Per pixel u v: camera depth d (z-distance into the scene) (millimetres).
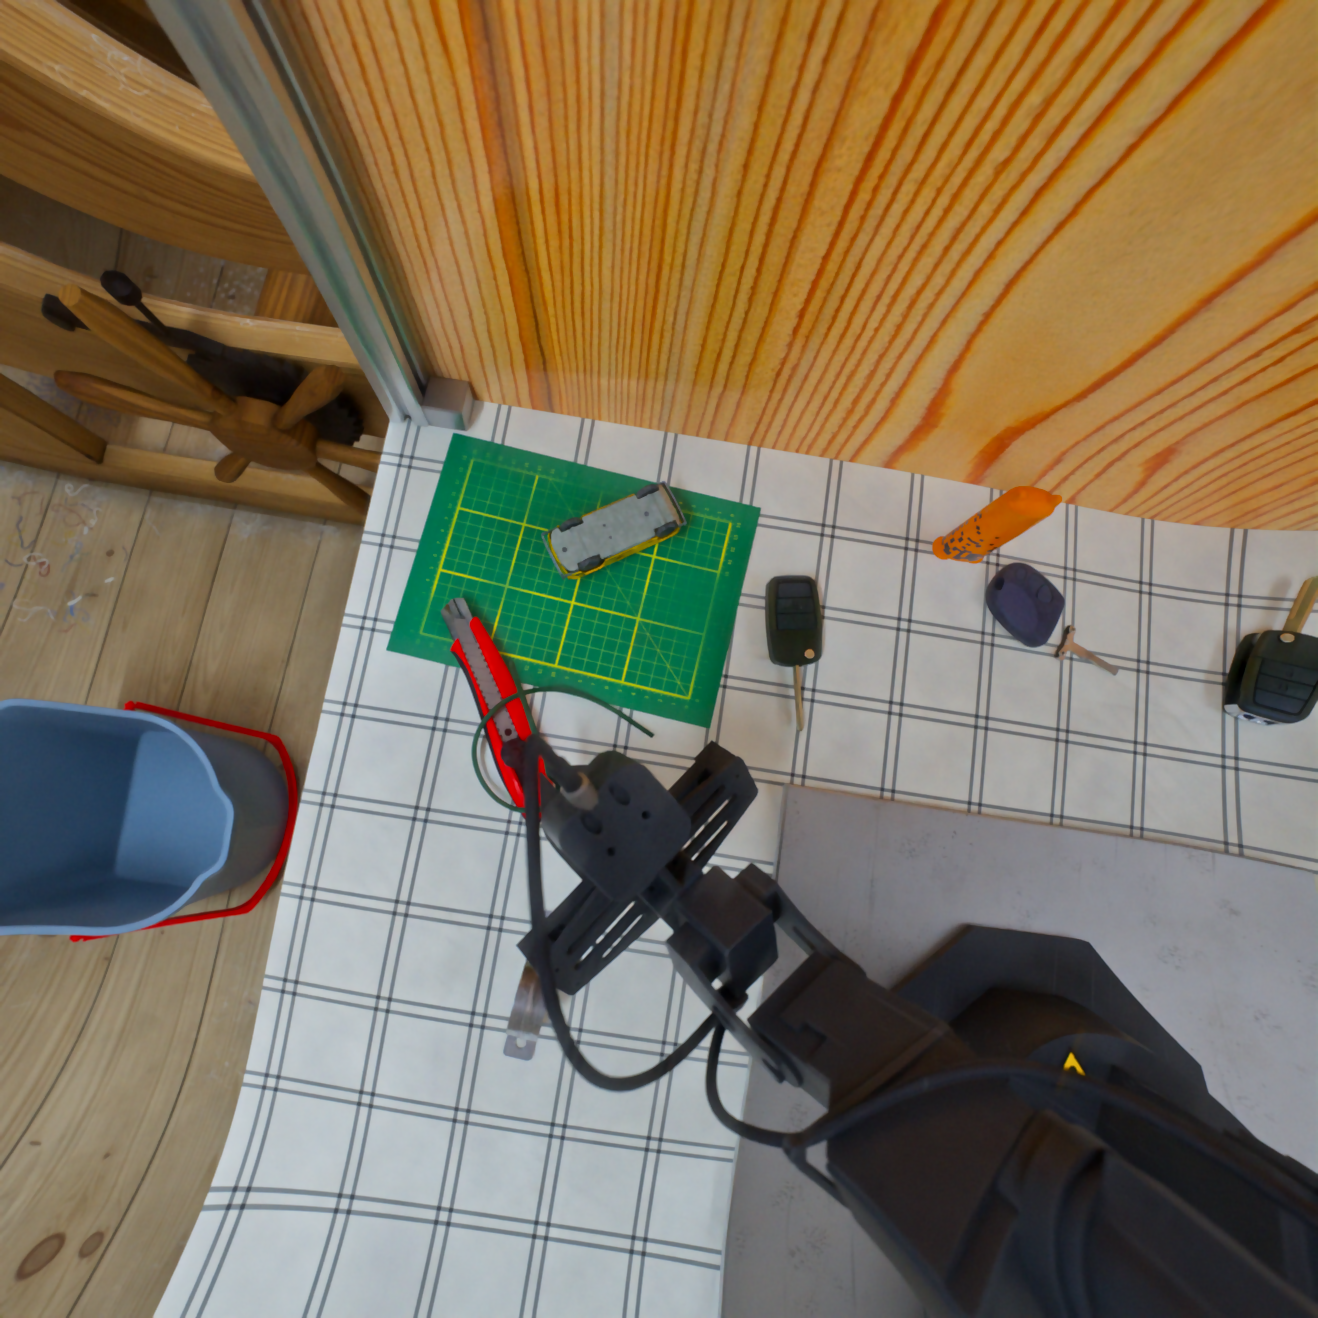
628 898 274
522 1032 411
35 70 487
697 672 492
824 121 268
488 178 317
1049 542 520
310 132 300
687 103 269
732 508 513
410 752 478
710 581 503
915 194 291
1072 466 474
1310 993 464
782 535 513
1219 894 472
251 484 1143
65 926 862
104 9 1125
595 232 341
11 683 1165
